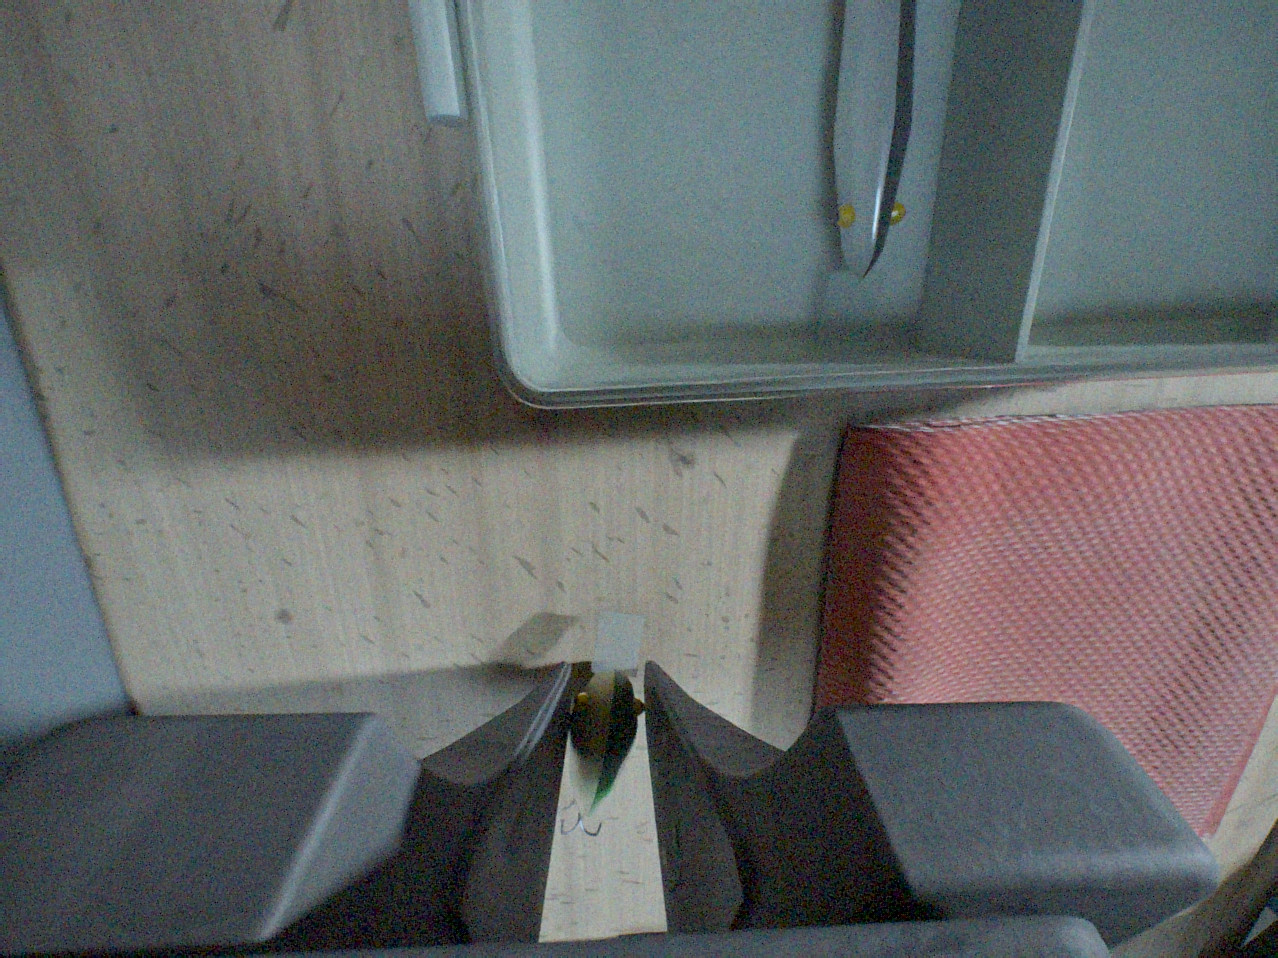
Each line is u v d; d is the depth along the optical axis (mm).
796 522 135
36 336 109
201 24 94
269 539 127
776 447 128
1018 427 124
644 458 127
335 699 144
